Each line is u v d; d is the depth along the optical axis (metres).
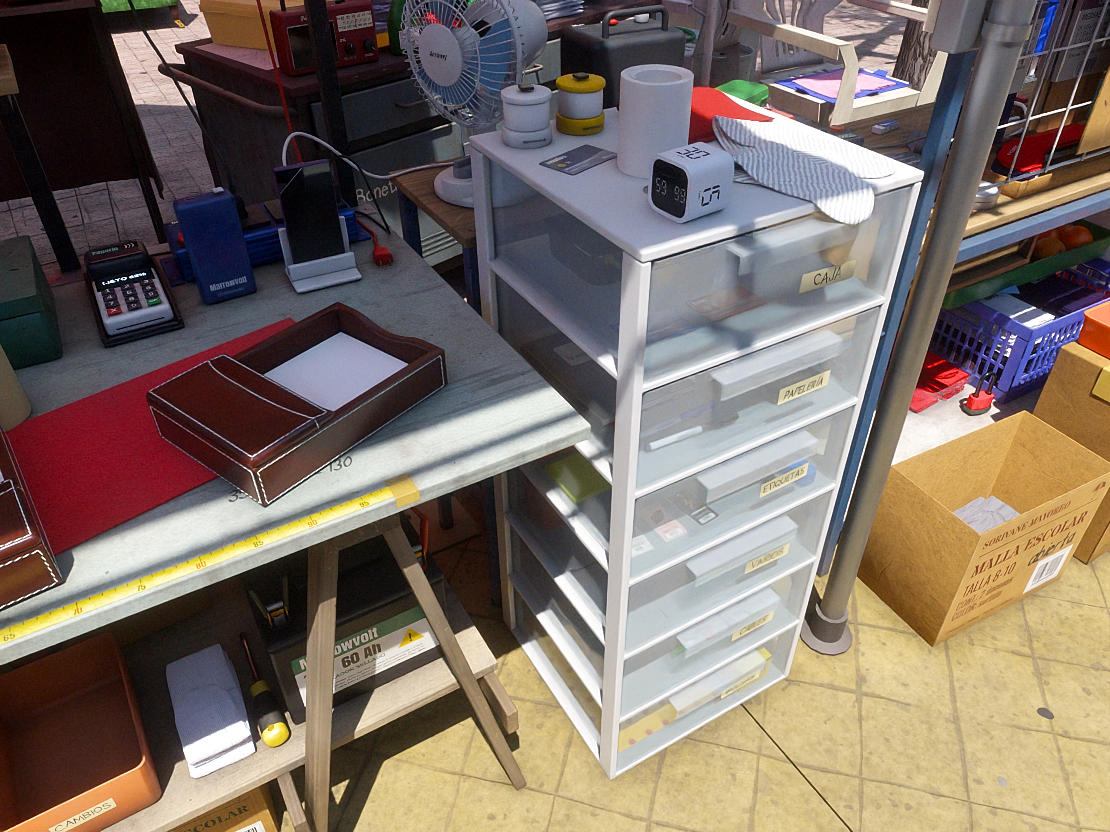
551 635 1.391
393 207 2.190
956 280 1.466
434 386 0.922
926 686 1.494
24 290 0.946
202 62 2.111
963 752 1.393
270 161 2.112
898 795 1.335
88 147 2.564
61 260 1.153
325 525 0.767
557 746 1.408
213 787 1.078
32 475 0.821
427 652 1.207
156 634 1.273
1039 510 1.438
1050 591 1.665
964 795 1.334
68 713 1.163
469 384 0.943
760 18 2.851
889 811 1.315
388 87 2.026
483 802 1.332
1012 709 1.456
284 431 0.781
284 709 1.168
